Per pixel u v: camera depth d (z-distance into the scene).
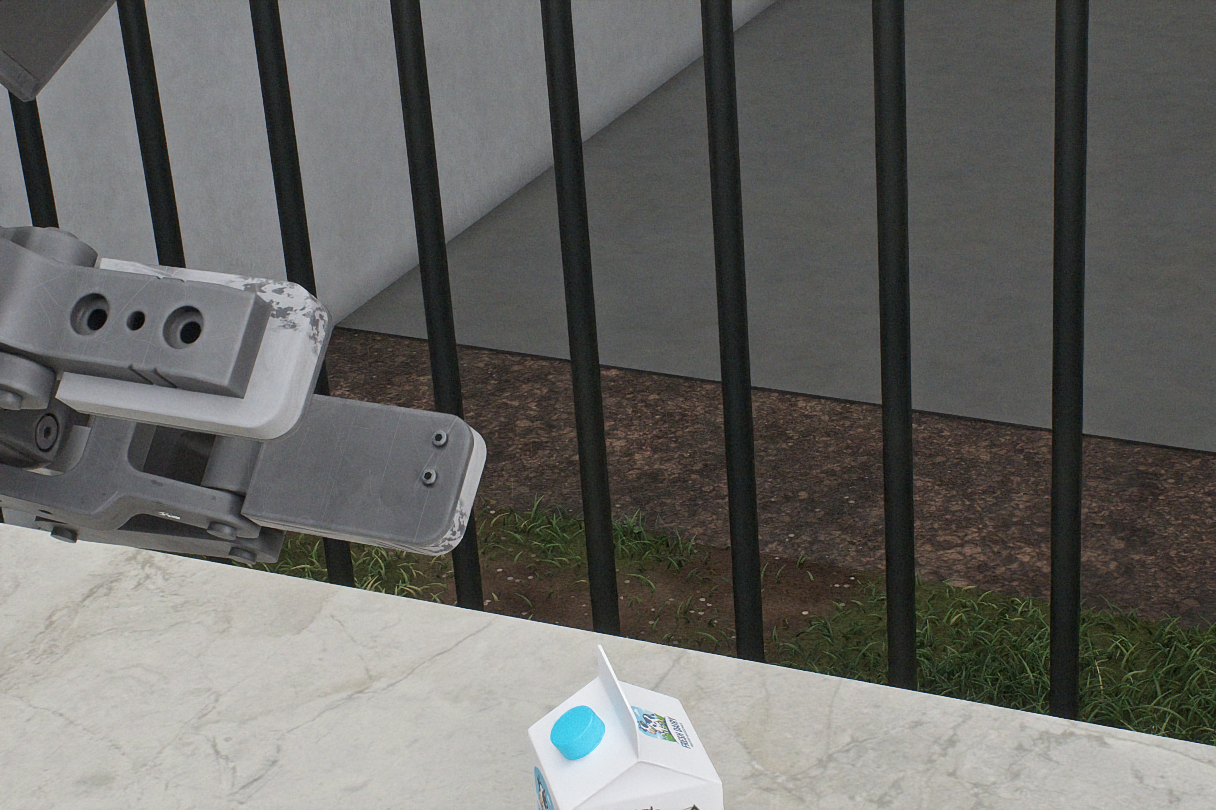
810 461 2.956
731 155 1.453
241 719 1.113
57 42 0.457
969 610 2.608
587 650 1.146
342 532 0.398
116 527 0.421
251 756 1.085
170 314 0.346
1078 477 1.444
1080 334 1.404
